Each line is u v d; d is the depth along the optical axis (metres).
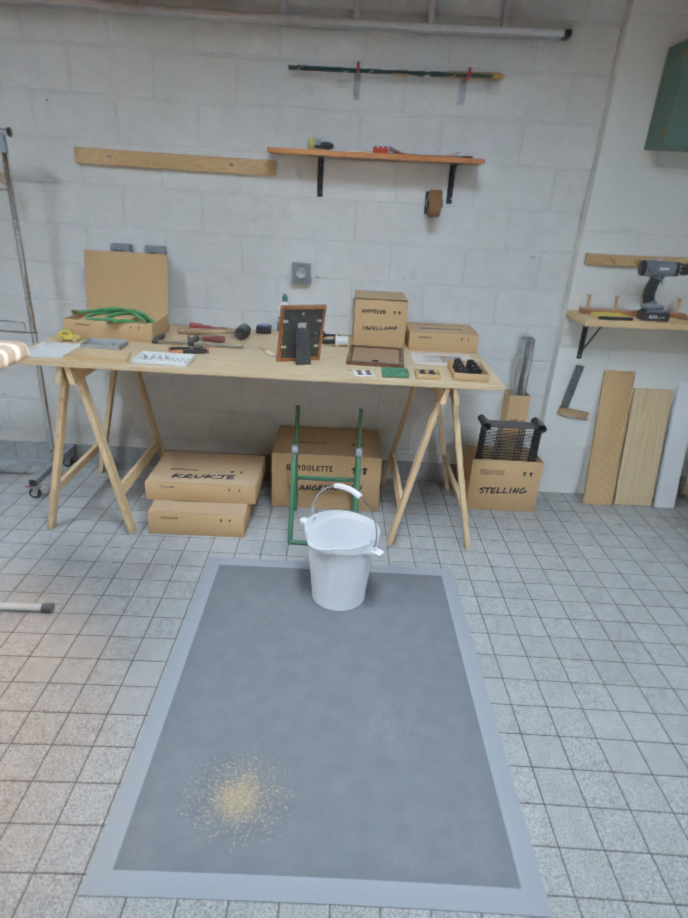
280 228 2.686
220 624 2.037
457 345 2.630
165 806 1.440
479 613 2.170
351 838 1.391
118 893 1.266
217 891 1.276
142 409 3.035
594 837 1.433
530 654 1.989
